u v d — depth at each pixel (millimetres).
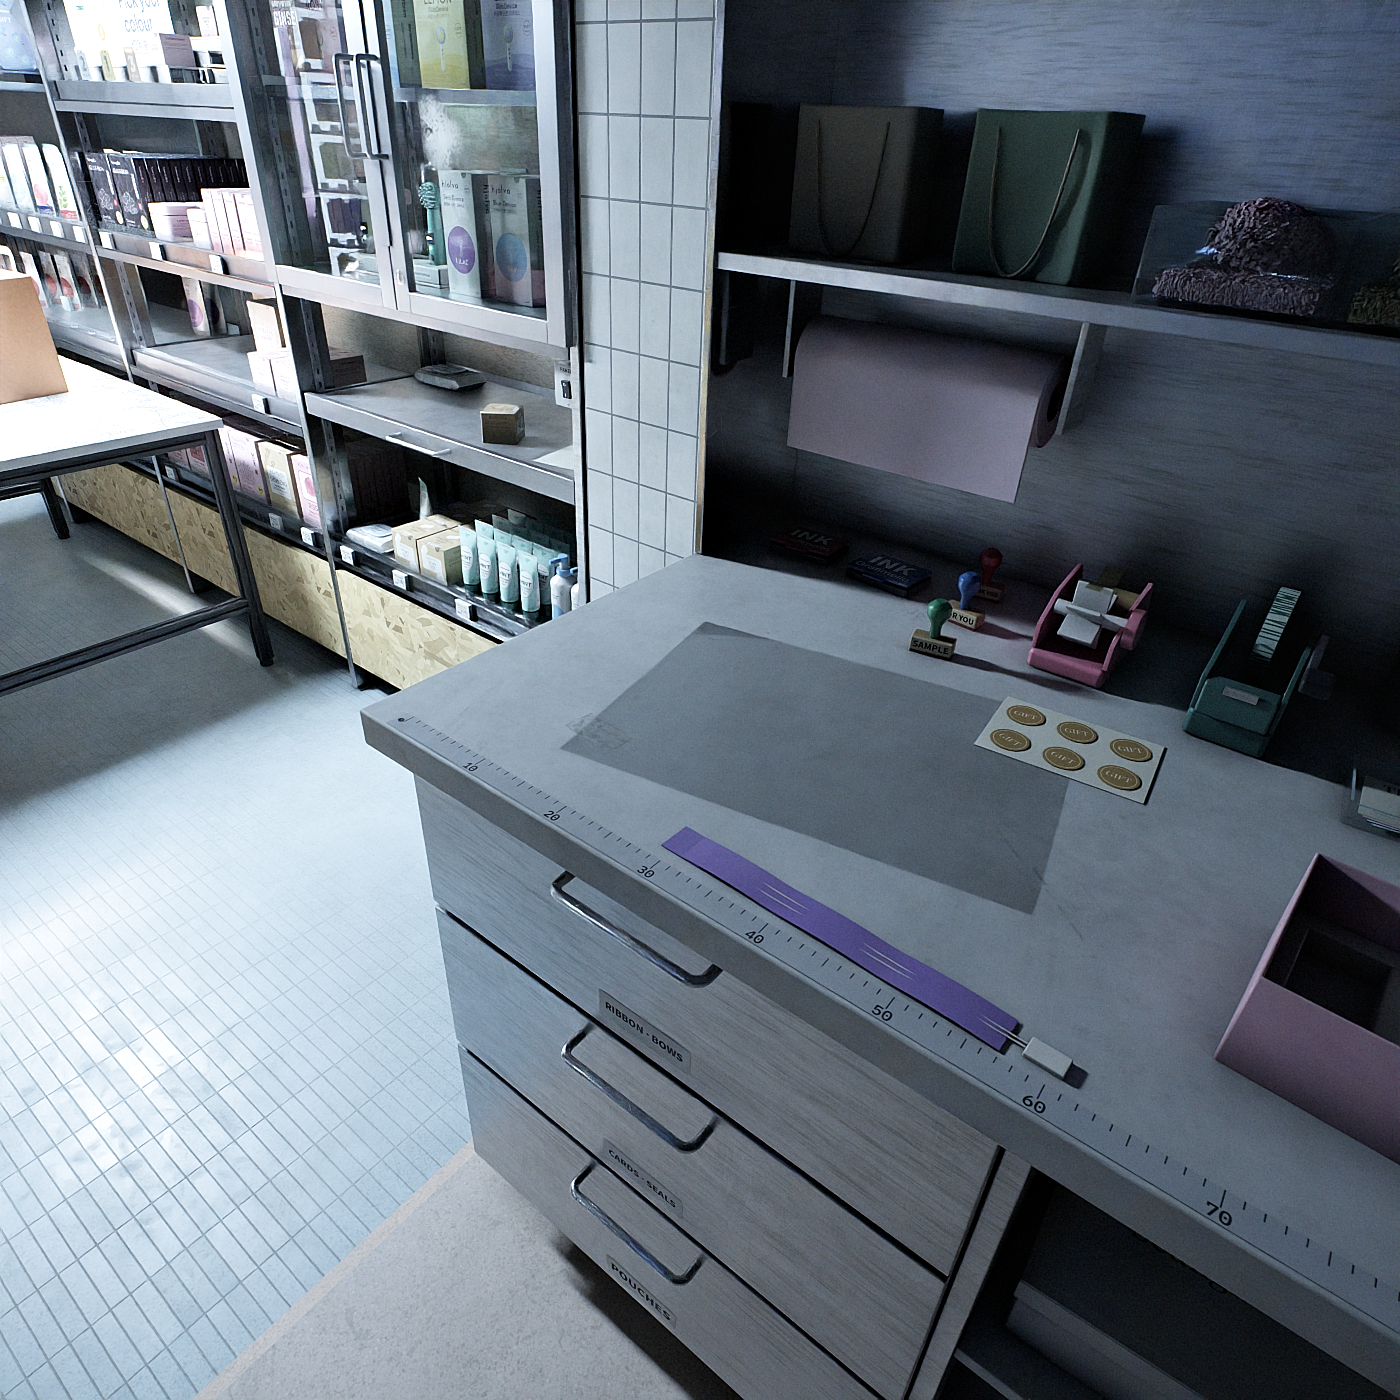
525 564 1883
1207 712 836
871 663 959
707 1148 836
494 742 809
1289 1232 468
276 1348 1164
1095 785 789
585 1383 1146
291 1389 1128
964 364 956
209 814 2036
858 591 1110
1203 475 978
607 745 812
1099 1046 561
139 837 1963
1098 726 870
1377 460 880
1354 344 689
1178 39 844
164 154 2379
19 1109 1425
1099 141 797
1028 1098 528
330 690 2493
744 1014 711
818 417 1079
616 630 998
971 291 846
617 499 1575
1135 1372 698
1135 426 1000
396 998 1633
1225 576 1005
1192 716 854
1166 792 787
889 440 1034
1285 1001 511
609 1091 842
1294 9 788
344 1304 1210
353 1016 1597
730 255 987
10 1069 1482
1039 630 946
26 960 1671
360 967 1689
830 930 629
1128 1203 498
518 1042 1007
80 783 2110
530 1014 958
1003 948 627
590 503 1621
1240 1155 504
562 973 874
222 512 2345
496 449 1788
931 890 672
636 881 672
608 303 1413
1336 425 888
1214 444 960
